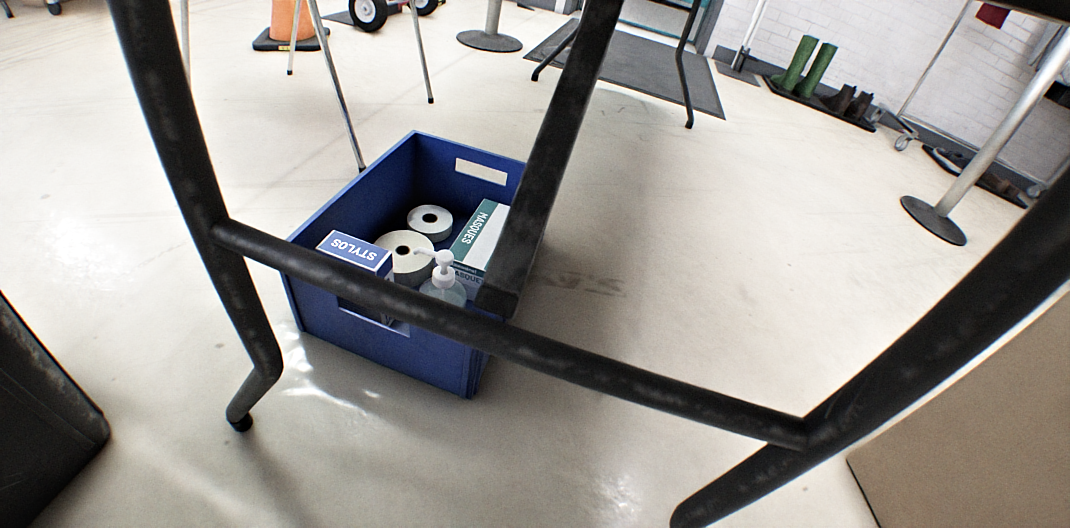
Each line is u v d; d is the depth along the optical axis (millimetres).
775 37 2436
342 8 2026
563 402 628
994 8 1670
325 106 1182
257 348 290
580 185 1097
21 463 314
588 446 580
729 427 189
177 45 158
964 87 2192
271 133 1028
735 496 229
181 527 391
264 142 992
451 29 1987
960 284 124
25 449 317
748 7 2381
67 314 538
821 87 2522
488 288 204
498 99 1418
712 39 2566
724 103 1918
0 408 285
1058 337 341
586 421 610
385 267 579
